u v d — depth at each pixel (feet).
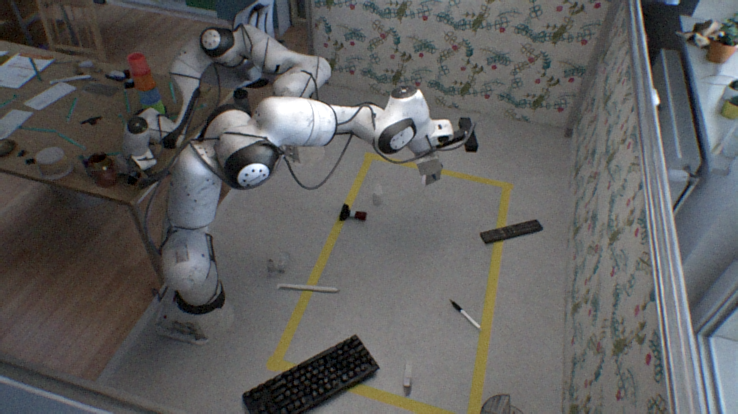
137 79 7.285
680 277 2.818
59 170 7.010
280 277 5.490
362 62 7.627
